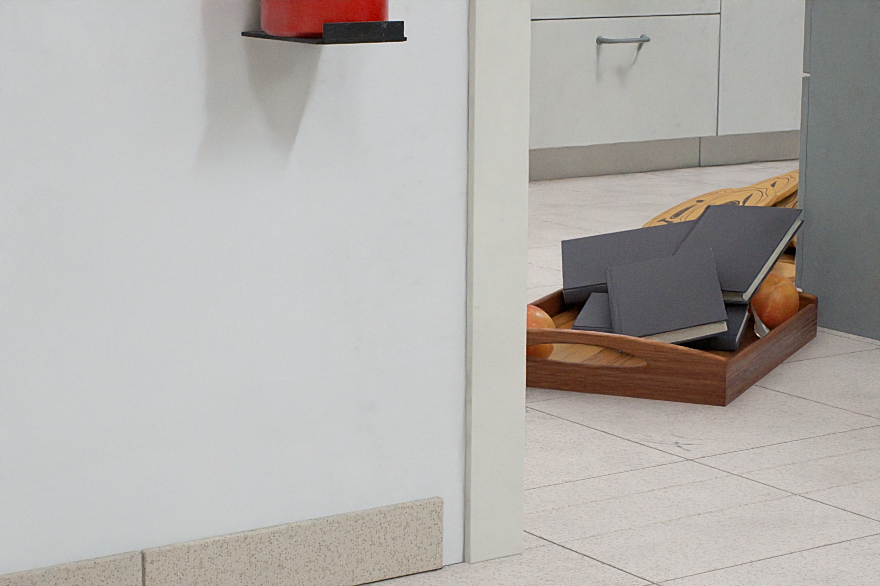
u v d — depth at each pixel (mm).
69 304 1852
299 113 1953
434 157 2043
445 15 2026
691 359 2799
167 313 1907
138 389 1903
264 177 1942
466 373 2101
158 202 1886
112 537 1910
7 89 1791
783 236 3233
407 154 2026
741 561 2143
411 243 2043
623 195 4757
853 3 3191
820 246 3296
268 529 1990
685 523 2271
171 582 1938
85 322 1864
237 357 1955
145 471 1919
